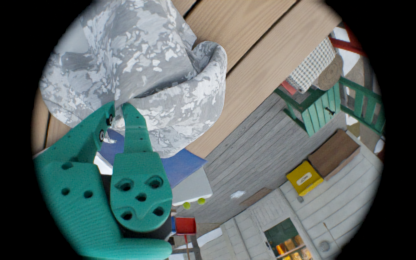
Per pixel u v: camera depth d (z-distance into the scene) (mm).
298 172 2652
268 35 194
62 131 193
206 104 150
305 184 2478
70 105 168
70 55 112
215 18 164
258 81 243
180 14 151
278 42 205
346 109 1144
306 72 694
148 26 94
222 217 3452
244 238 3232
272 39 200
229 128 295
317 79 872
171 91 115
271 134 1829
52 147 57
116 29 89
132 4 89
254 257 2857
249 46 199
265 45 204
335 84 954
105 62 112
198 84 125
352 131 2737
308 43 217
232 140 1685
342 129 2453
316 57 653
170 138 212
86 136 70
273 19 180
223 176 2145
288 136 1979
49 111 170
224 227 3717
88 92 114
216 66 137
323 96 1000
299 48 219
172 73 117
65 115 169
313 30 202
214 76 135
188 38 161
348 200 2110
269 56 217
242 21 174
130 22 90
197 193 1126
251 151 1938
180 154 301
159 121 129
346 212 2051
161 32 99
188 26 159
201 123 169
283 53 219
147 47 98
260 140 1841
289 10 176
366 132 3195
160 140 219
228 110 265
